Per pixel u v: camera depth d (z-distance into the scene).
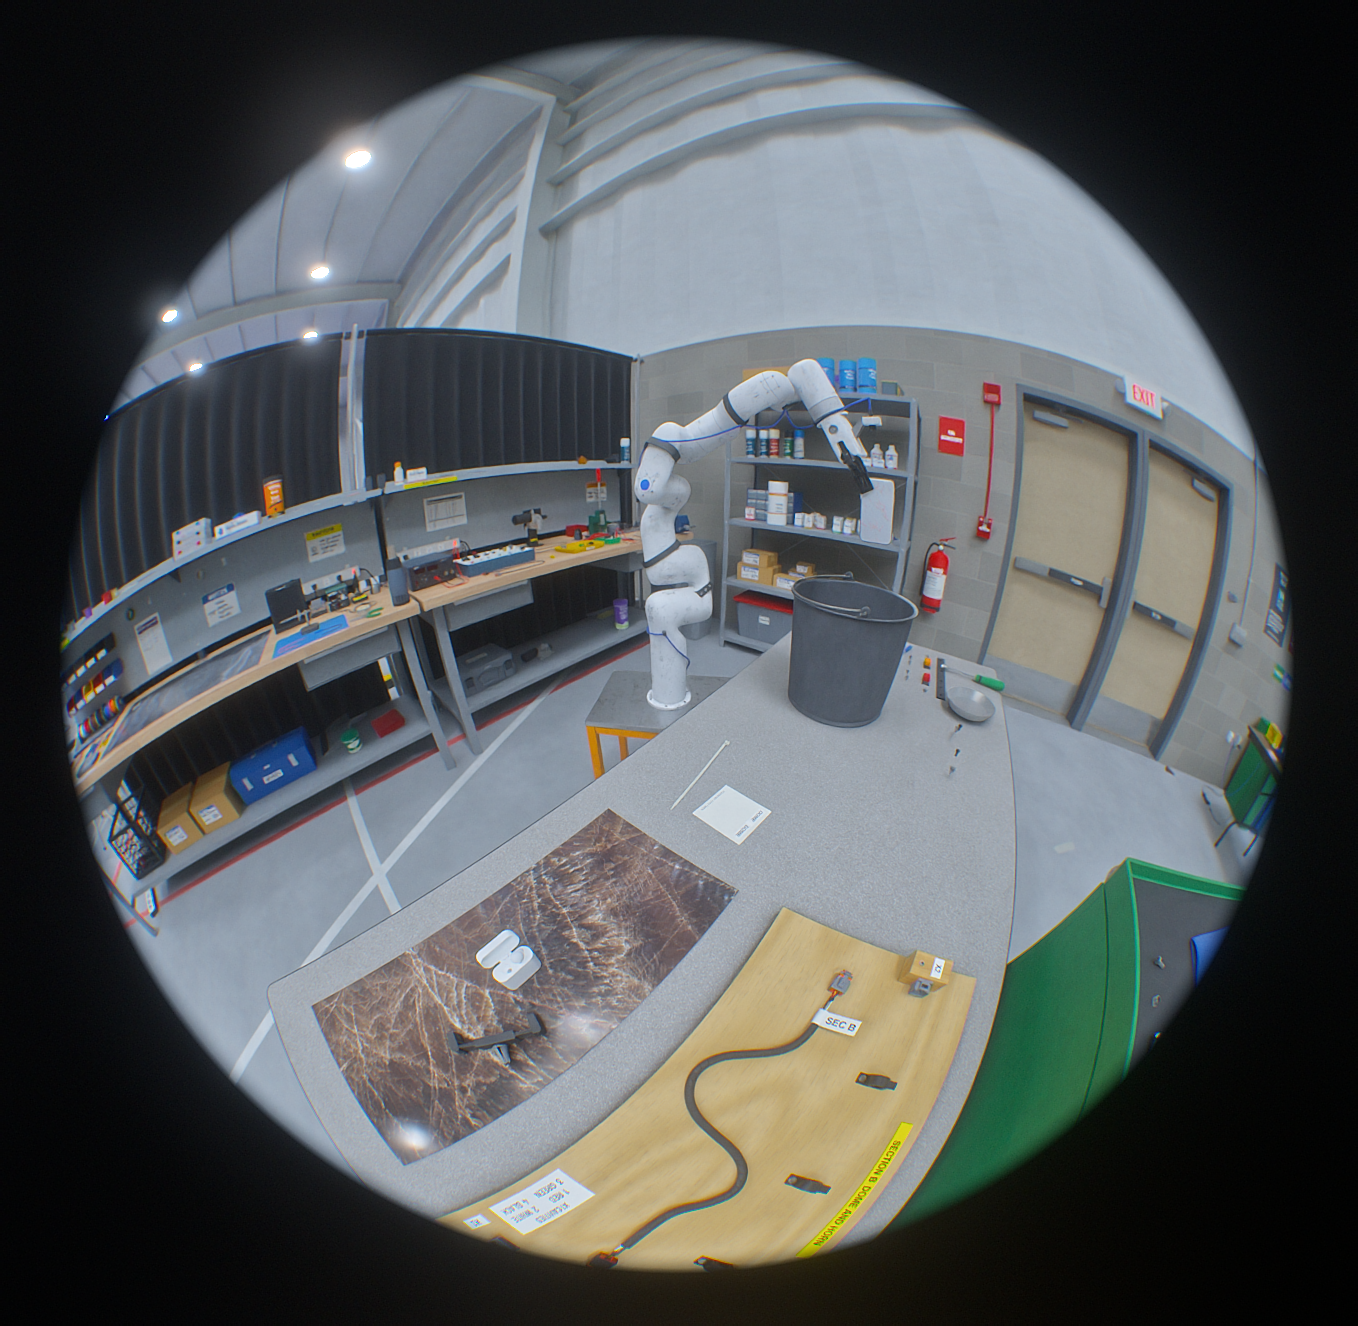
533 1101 0.176
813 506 2.535
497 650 2.075
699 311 2.431
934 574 2.018
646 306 2.694
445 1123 0.112
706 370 2.570
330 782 1.180
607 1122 0.158
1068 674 1.737
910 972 0.266
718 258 2.074
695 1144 0.136
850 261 1.566
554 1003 0.297
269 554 1.051
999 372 1.308
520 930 0.382
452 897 0.409
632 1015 0.295
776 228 1.659
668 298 2.554
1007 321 1.125
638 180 1.849
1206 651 0.678
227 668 0.736
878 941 0.355
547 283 3.189
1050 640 1.792
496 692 1.923
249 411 0.740
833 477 2.356
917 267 1.287
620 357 2.534
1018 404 1.324
